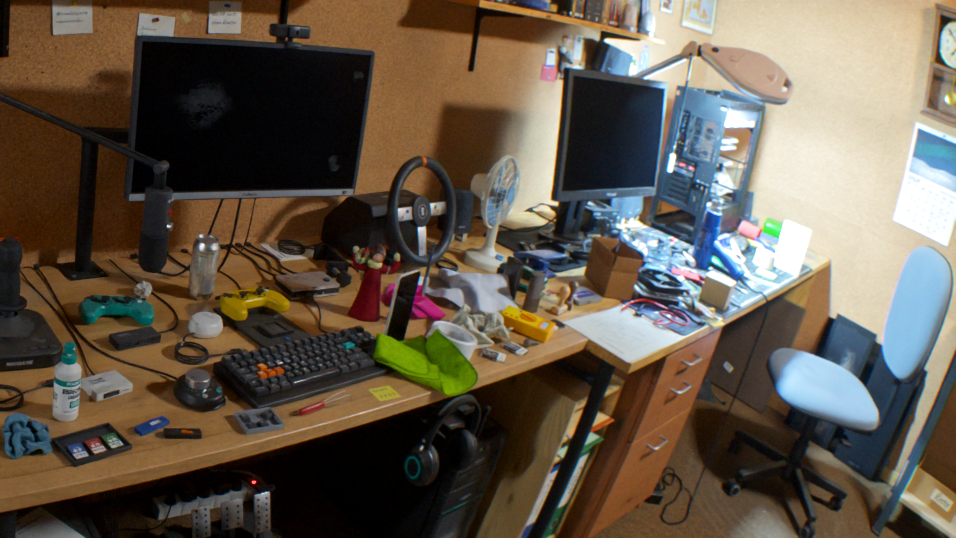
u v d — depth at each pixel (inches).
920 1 57.77
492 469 66.89
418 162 68.40
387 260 72.03
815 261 79.47
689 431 89.07
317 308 63.02
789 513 67.56
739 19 93.87
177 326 59.46
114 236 71.61
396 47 75.05
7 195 66.53
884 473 67.67
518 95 84.57
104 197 69.76
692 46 72.44
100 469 42.71
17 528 60.90
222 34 67.72
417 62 76.78
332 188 62.61
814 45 79.91
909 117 63.72
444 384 51.09
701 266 74.23
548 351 55.71
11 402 48.92
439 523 66.38
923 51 59.10
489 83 81.92
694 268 74.41
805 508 63.54
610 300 65.46
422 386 51.13
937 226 60.01
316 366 51.83
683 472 80.19
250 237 77.13
